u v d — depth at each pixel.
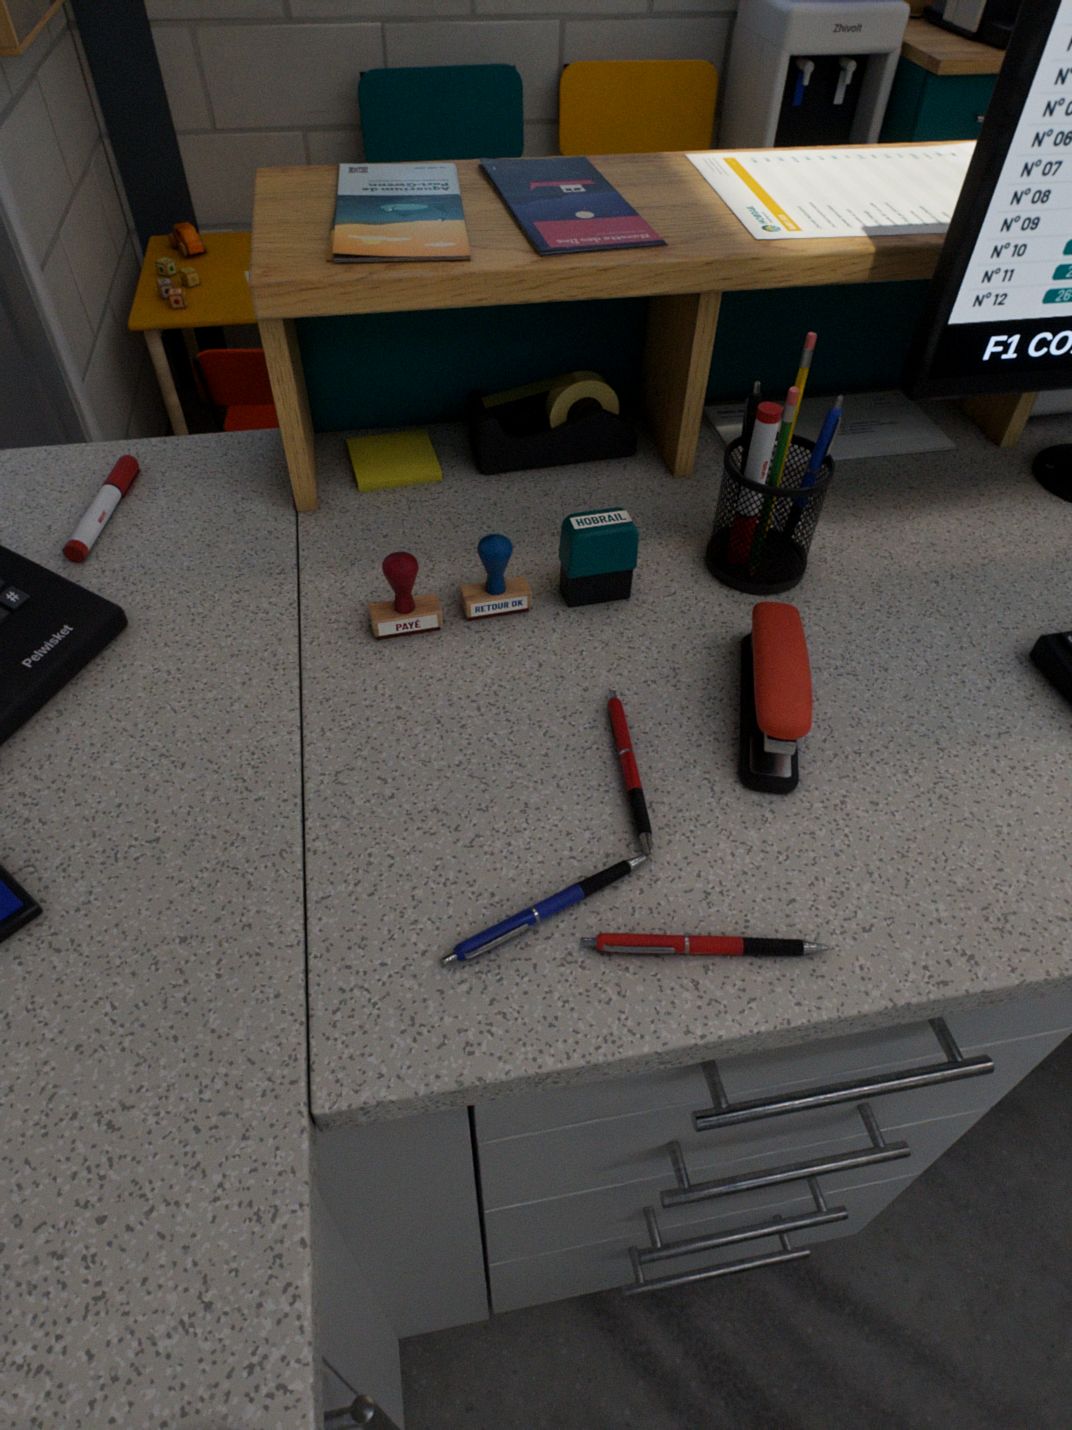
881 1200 1.021
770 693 0.567
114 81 2.203
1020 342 0.641
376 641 0.678
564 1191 0.753
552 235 0.692
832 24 2.094
